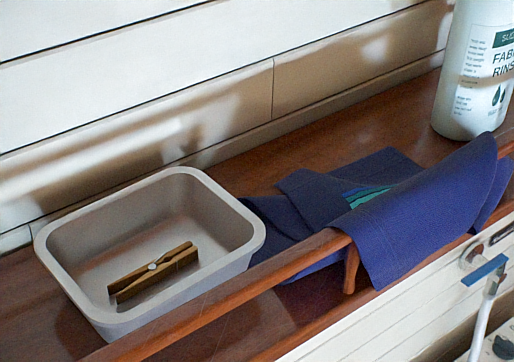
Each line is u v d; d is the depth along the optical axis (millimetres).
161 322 406
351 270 505
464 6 600
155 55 538
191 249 534
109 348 391
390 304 1050
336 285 528
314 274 536
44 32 472
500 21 594
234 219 527
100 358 386
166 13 531
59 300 511
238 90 614
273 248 554
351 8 649
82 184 561
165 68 551
